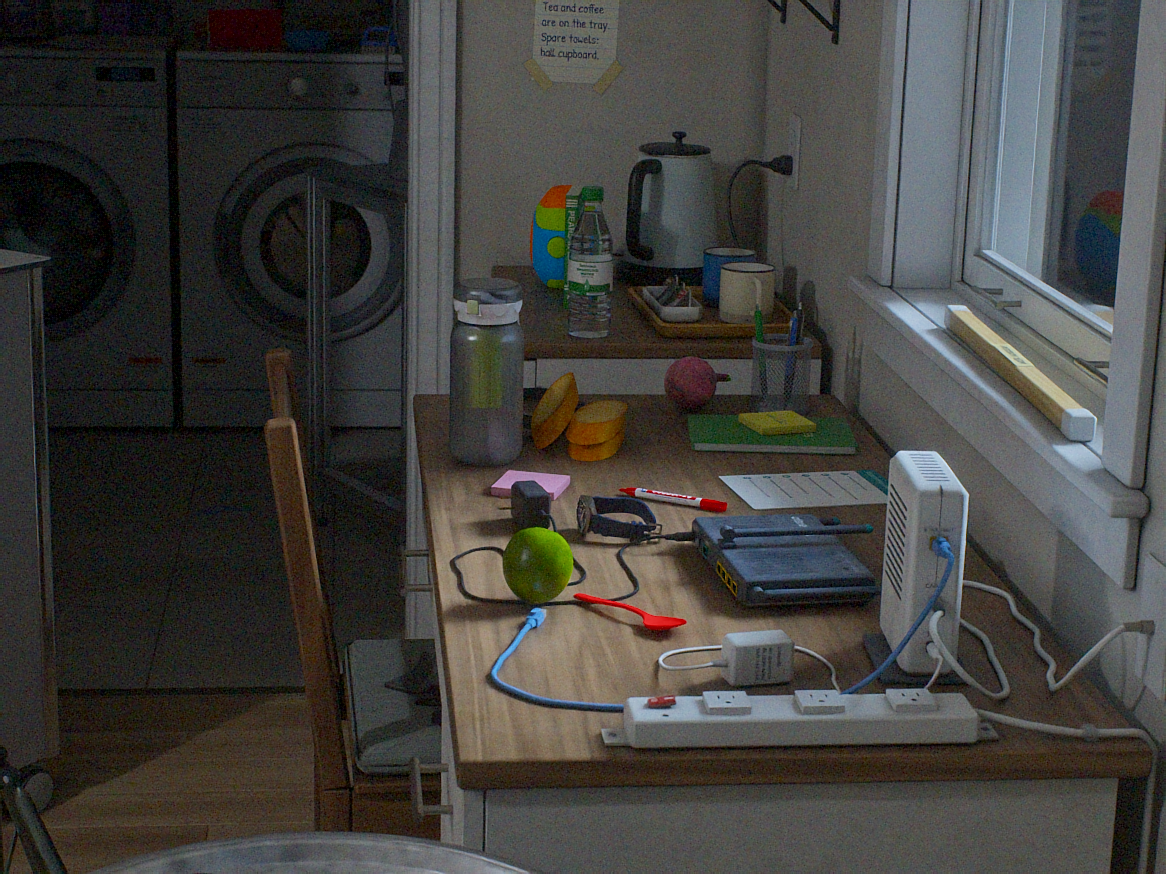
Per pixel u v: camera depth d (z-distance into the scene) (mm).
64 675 4076
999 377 2423
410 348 3832
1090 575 2129
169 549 4822
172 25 6015
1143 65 1937
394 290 5686
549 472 2703
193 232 5640
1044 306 2542
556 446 2822
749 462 2772
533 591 2192
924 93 2833
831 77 3265
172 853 1686
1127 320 1978
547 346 3187
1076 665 1955
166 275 5661
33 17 5929
